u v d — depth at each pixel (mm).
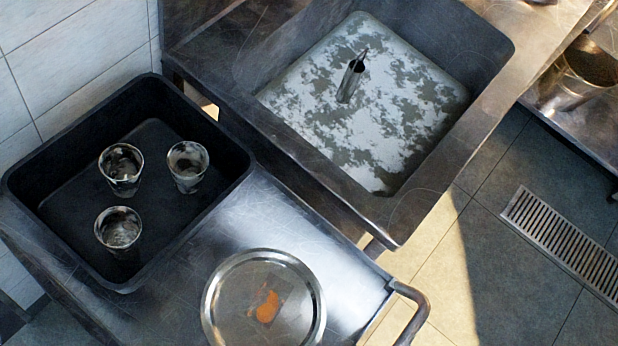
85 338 1746
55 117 1120
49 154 997
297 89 1581
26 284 1540
